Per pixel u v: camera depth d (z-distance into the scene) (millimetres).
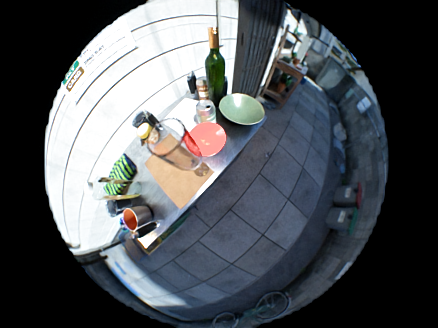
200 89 322
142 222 195
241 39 301
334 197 805
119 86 168
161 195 276
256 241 814
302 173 1024
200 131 274
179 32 143
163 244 817
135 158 323
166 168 299
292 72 713
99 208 307
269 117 1323
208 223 915
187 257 766
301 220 823
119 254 636
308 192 932
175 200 266
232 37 273
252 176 1058
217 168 298
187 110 381
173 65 267
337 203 714
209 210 963
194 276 655
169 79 312
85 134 138
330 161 1038
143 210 224
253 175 1061
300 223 811
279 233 811
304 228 777
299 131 1236
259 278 585
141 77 213
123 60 109
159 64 222
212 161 305
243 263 715
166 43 161
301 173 1025
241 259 740
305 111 1402
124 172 276
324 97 1753
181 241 842
